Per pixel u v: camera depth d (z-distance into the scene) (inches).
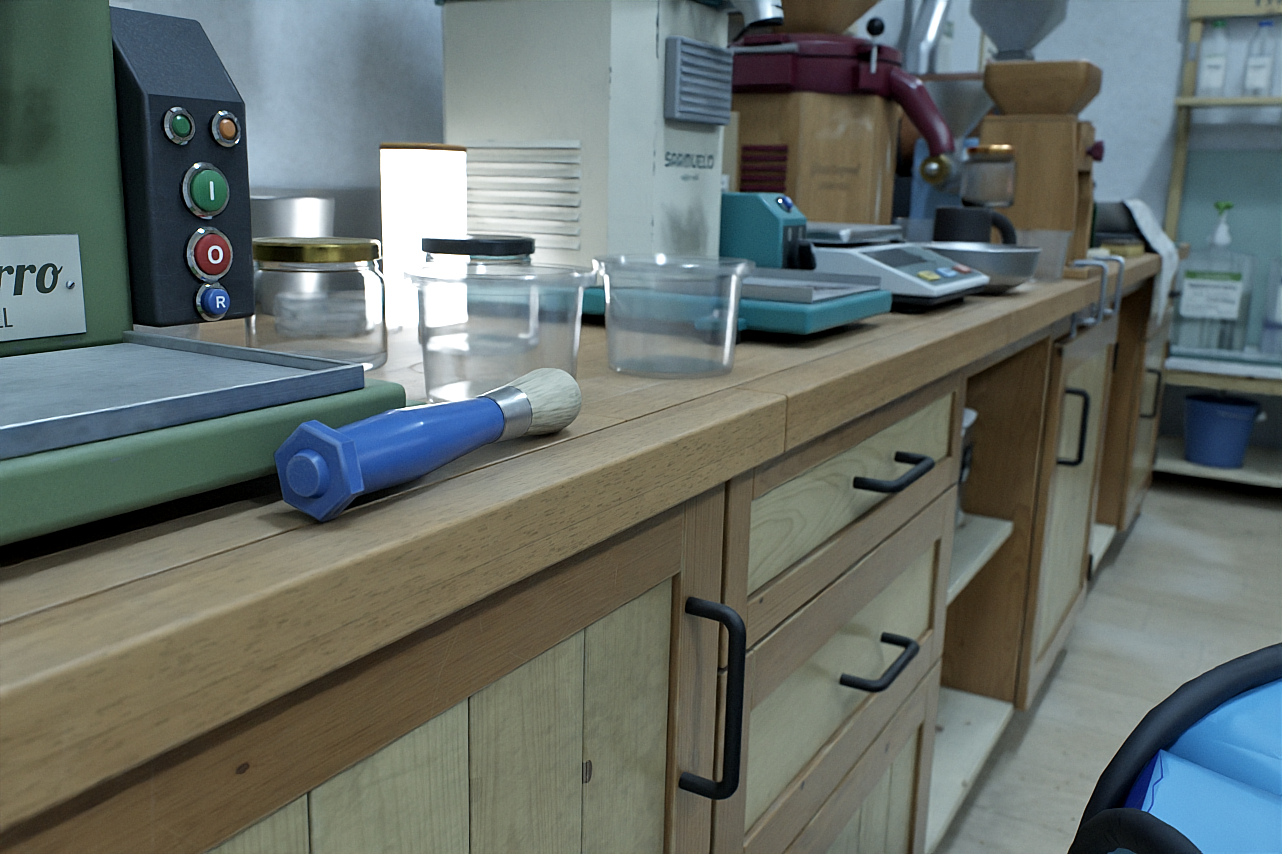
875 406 33.88
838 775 38.82
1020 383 69.08
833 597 35.81
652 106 38.36
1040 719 80.82
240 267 24.12
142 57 22.12
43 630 12.41
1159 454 147.25
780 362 32.79
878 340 38.13
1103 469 112.21
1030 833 66.37
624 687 24.77
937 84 87.48
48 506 14.03
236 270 24.04
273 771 15.59
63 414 14.29
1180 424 159.06
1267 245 148.81
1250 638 96.70
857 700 40.43
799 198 60.55
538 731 21.91
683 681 26.85
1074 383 74.17
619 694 24.61
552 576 21.18
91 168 21.51
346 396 18.40
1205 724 22.23
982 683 73.72
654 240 39.51
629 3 37.42
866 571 38.53
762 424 26.53
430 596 16.56
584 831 24.08
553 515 19.17
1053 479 70.43
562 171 39.42
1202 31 148.46
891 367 34.76
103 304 22.10
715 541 27.39
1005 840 65.59
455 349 33.75
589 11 37.78
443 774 19.40
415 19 52.80
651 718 26.14
